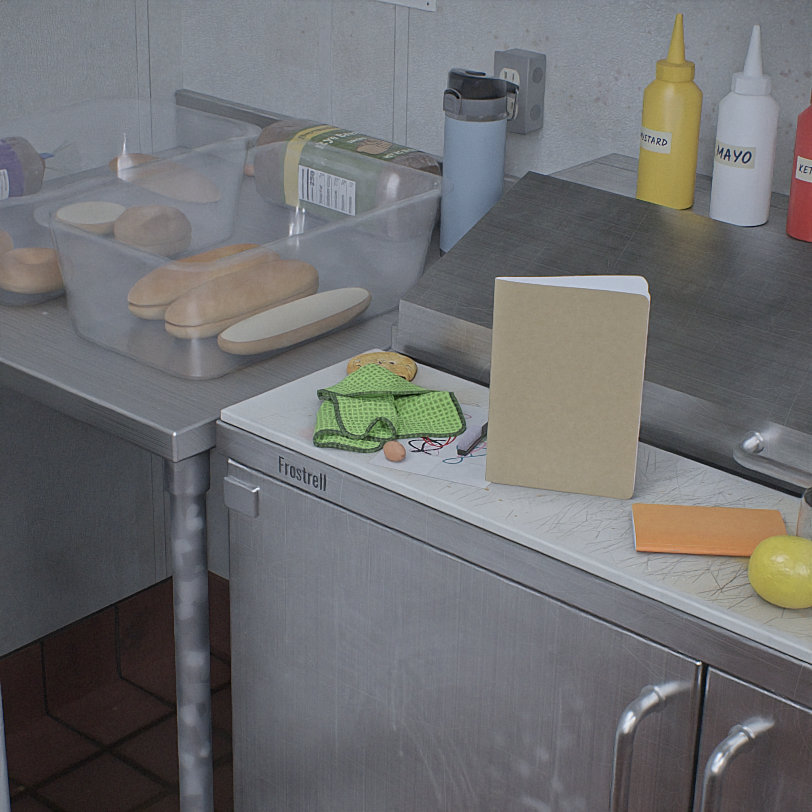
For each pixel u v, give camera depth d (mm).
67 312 2271
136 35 2842
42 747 3007
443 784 1922
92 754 2992
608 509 1776
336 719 2008
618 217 2142
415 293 2136
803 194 2074
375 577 1898
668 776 1708
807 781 1601
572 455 1790
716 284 2013
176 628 2145
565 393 1767
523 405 1782
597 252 2105
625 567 1672
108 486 3071
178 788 2913
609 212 2153
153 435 1983
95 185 2747
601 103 2415
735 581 1652
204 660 2160
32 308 2281
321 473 1888
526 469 1807
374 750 1980
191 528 2084
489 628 1808
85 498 3039
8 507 2918
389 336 2221
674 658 1661
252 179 2791
